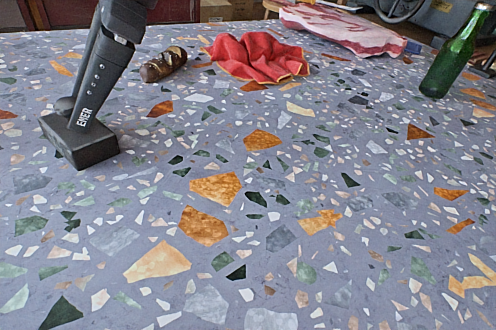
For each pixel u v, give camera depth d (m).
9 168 0.327
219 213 0.322
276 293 0.264
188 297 0.250
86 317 0.228
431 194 0.397
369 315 0.261
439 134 0.522
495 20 1.113
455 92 0.680
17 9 0.873
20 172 0.325
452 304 0.280
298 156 0.417
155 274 0.261
